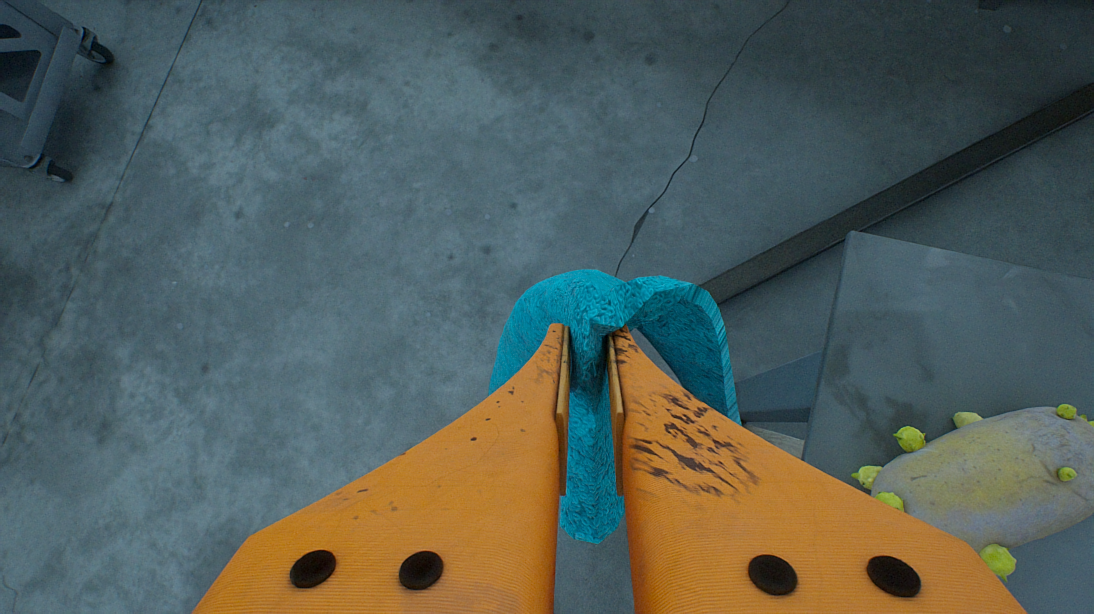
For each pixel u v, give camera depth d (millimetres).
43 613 1224
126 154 1464
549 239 1235
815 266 1136
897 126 1172
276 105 1425
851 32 1233
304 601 53
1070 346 288
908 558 54
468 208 1281
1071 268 1063
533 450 77
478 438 79
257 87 1446
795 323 1117
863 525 59
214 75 1476
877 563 53
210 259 1355
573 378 120
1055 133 1121
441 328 1228
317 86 1419
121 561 1223
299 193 1358
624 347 111
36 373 1360
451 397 1191
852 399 298
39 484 1294
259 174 1387
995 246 1092
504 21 1376
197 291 1342
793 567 54
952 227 1112
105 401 1315
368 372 1231
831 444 295
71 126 1512
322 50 1441
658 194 1219
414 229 1290
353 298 1276
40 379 1354
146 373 1314
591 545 1085
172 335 1326
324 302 1284
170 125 1462
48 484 1290
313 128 1393
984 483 238
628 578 1063
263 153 1399
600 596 1063
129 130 1479
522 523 63
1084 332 288
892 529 58
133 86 1510
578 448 125
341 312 1272
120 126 1487
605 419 126
